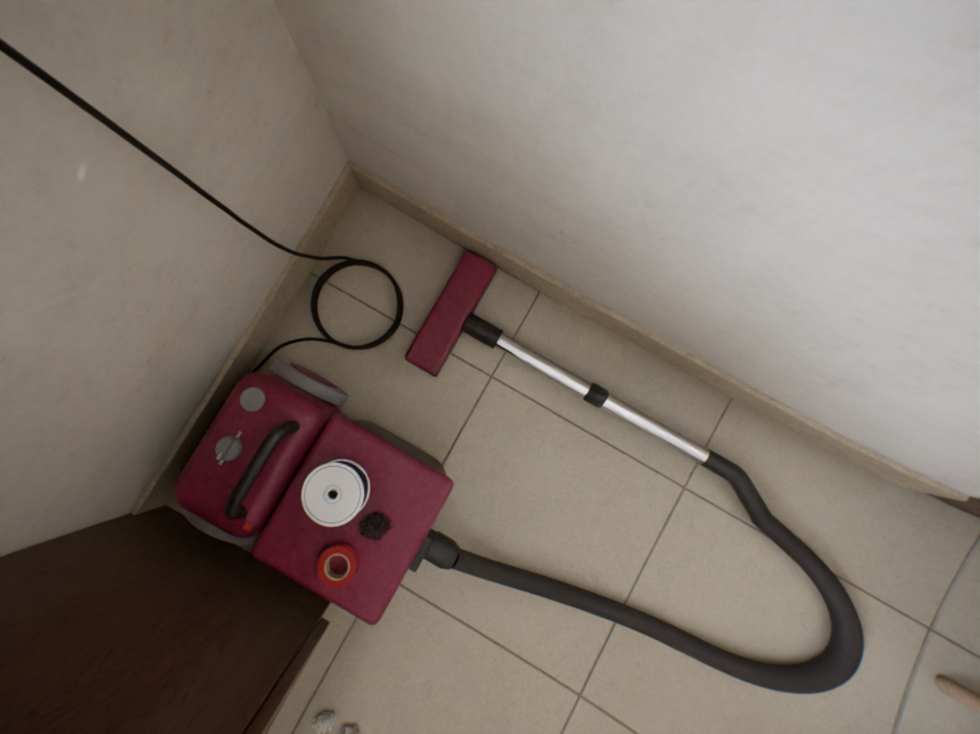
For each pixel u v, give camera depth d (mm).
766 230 519
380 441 851
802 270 551
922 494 1047
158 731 592
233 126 661
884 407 768
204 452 847
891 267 488
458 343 1061
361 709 1008
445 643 1018
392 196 1015
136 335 700
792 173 436
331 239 1074
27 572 717
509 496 1039
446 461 1043
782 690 986
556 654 1018
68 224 532
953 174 387
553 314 1067
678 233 606
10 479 659
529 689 1013
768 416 1044
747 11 341
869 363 667
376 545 836
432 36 518
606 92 458
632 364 1061
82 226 545
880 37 328
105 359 673
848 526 1041
